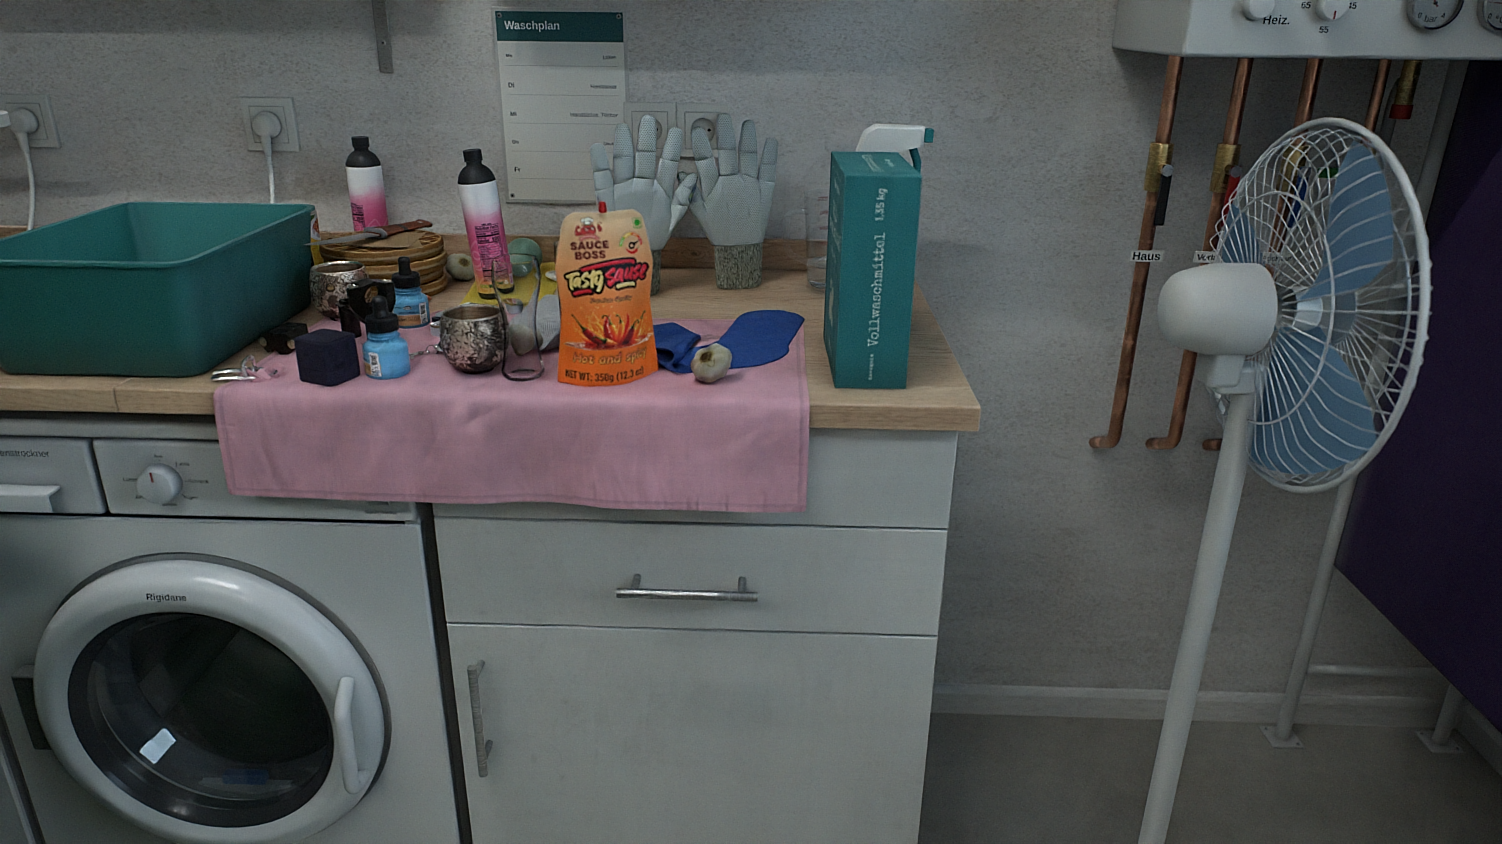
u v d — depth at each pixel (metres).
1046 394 1.765
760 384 1.159
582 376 1.140
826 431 1.151
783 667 1.275
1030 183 1.630
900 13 1.540
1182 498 1.832
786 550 1.211
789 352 1.266
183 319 1.128
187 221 1.424
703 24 1.556
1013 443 1.802
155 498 1.191
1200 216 1.640
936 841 1.701
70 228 1.300
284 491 1.163
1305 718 1.988
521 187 1.655
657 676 1.287
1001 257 1.677
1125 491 1.831
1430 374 1.490
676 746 1.328
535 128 1.618
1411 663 1.948
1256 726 1.983
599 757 1.339
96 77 1.617
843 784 1.343
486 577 1.240
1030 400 1.771
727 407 1.107
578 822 1.383
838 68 1.573
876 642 1.256
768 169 1.505
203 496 1.212
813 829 1.374
